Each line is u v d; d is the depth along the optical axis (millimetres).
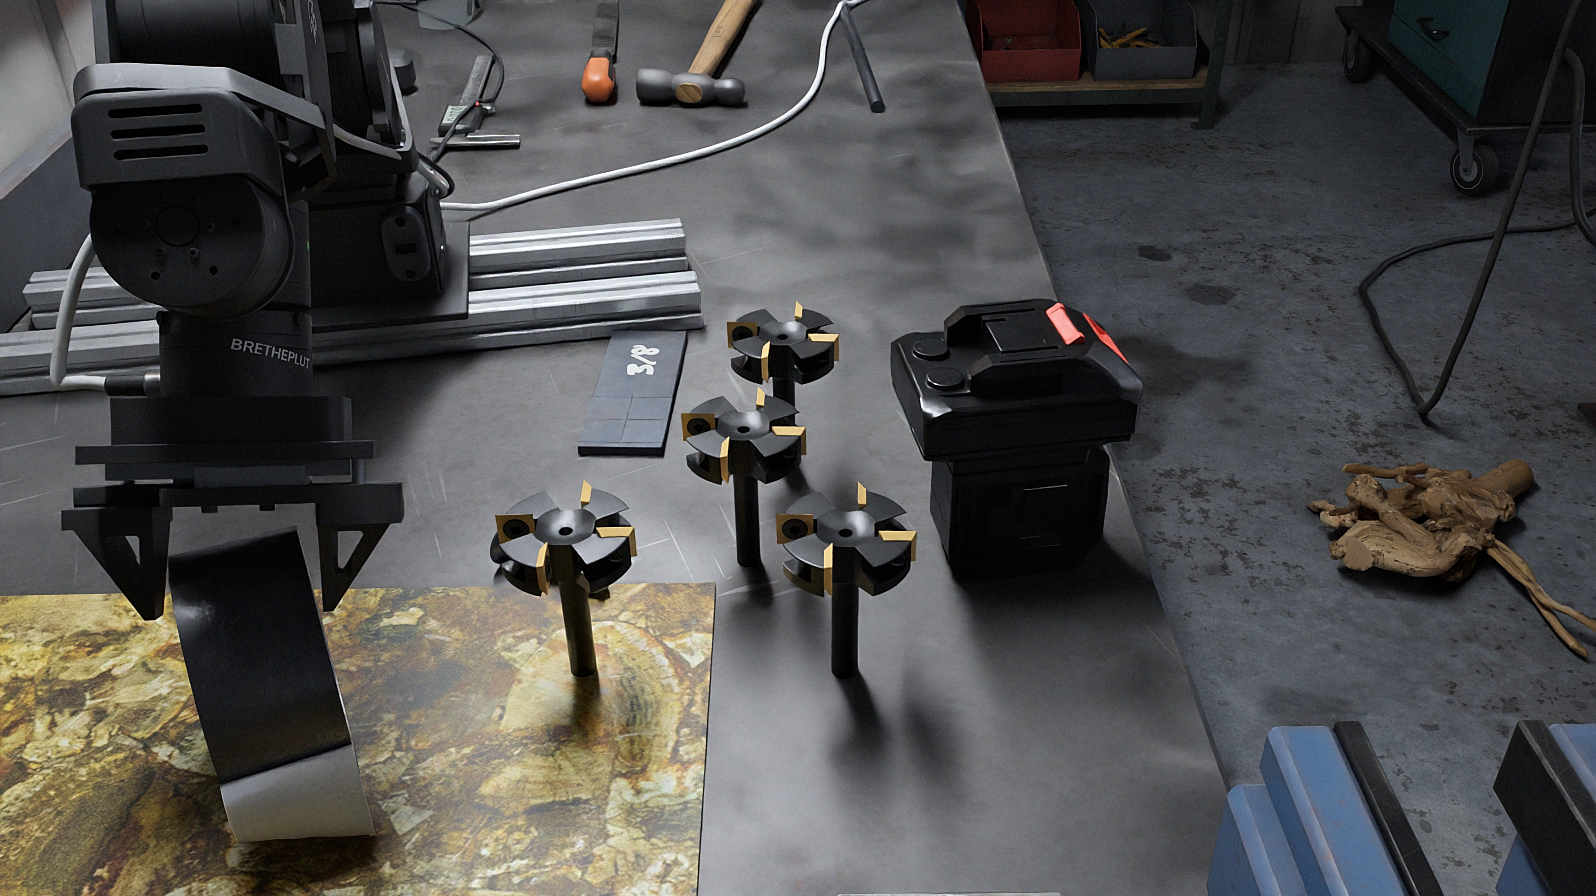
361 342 920
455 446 840
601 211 1115
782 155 1206
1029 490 718
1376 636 2023
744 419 707
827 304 983
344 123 835
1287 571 2145
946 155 1201
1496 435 2445
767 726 646
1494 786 434
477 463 825
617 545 615
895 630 700
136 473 541
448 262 962
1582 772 404
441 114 1292
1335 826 386
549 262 1007
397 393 891
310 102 547
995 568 728
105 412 876
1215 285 2916
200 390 547
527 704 657
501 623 704
